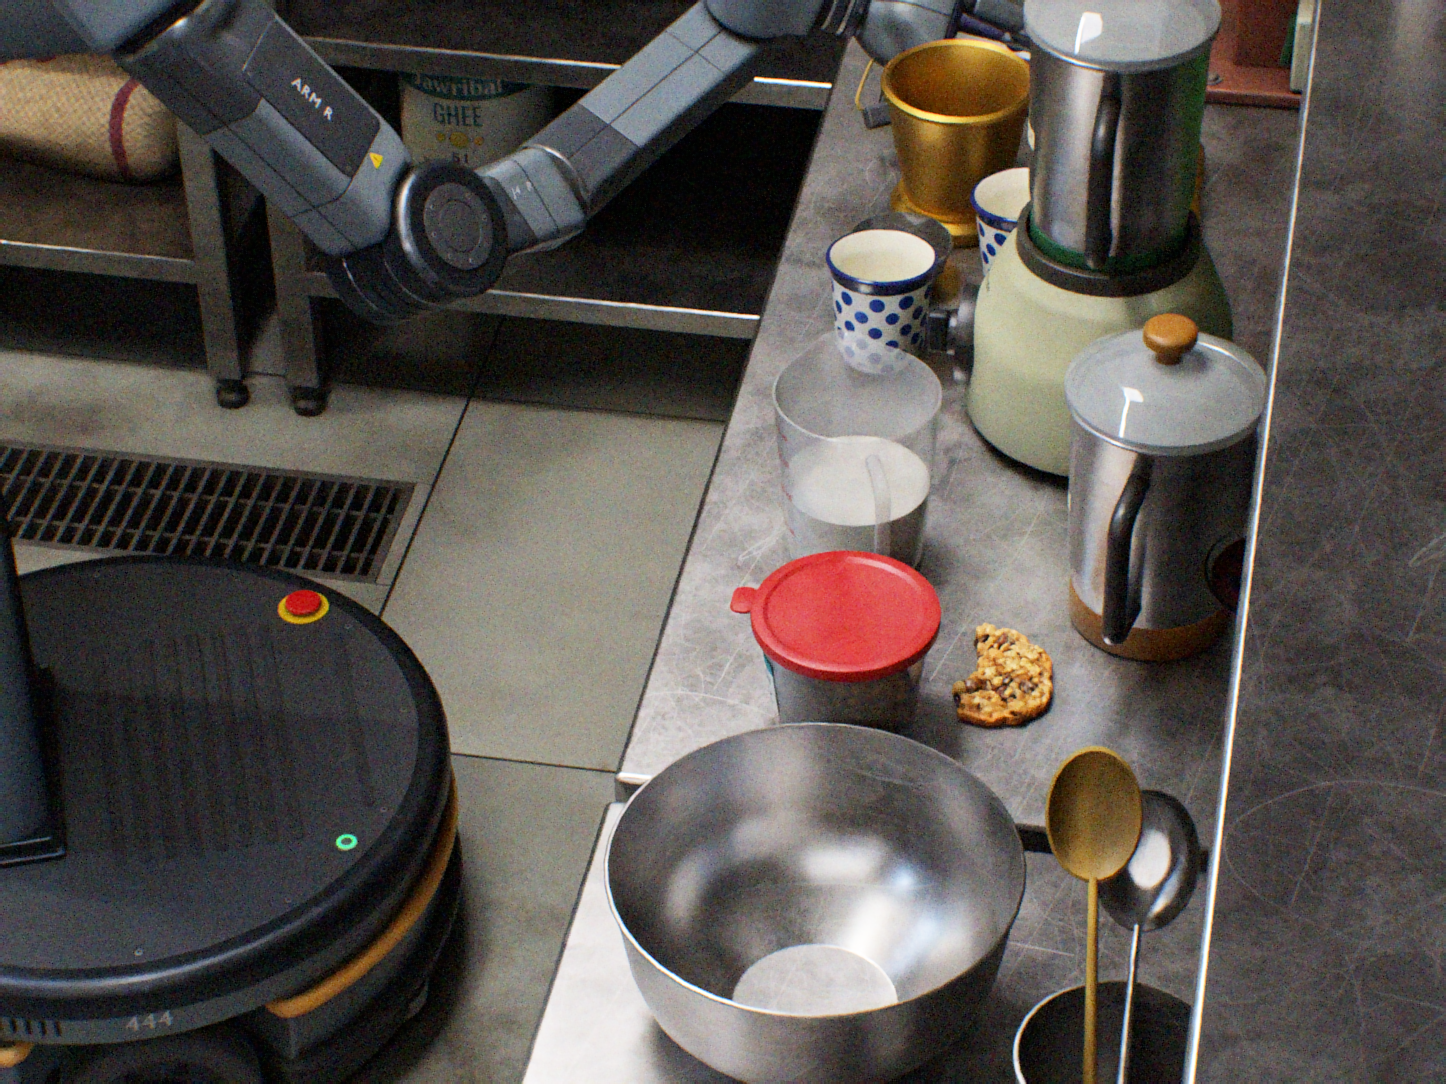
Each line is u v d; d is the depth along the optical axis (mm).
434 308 2613
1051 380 2526
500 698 3694
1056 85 2423
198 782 3212
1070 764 1954
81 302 4258
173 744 3253
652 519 3924
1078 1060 1994
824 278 2789
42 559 3880
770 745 2204
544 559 3871
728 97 2895
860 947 2215
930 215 2817
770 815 2229
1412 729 1520
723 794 2209
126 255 3981
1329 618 1577
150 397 4109
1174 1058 1978
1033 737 2370
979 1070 2139
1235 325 2734
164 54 2471
